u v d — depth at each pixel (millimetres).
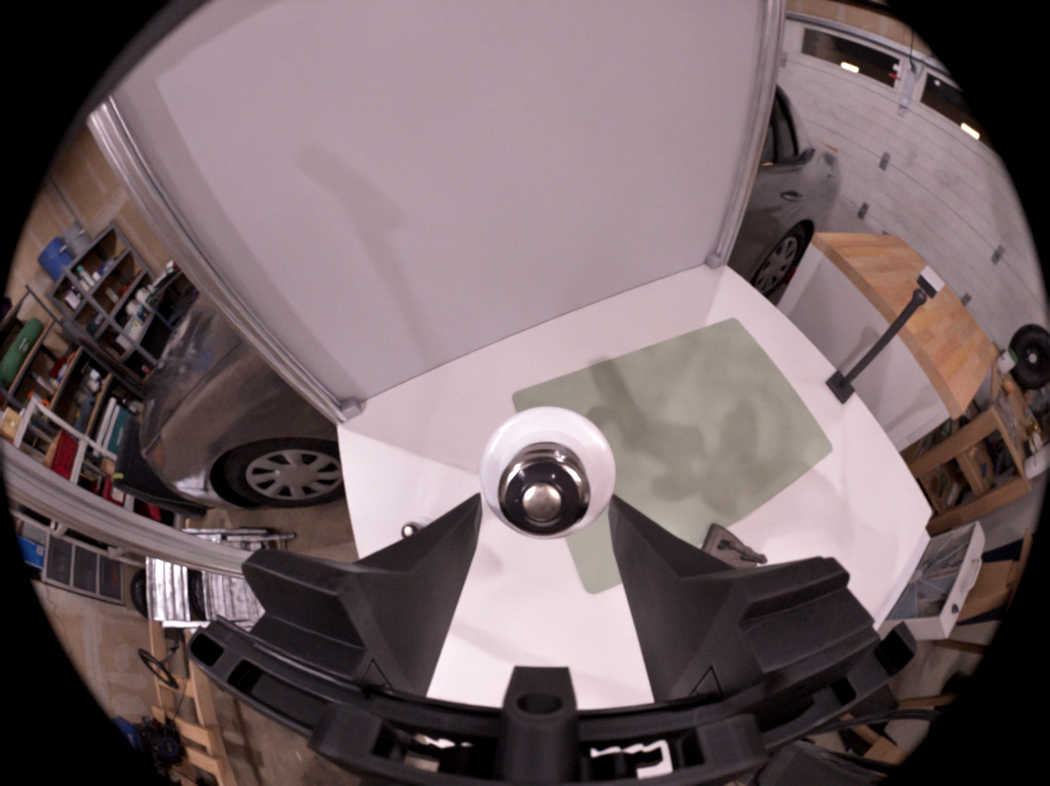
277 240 291
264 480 974
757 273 1380
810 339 777
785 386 477
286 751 596
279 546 1155
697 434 456
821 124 1449
